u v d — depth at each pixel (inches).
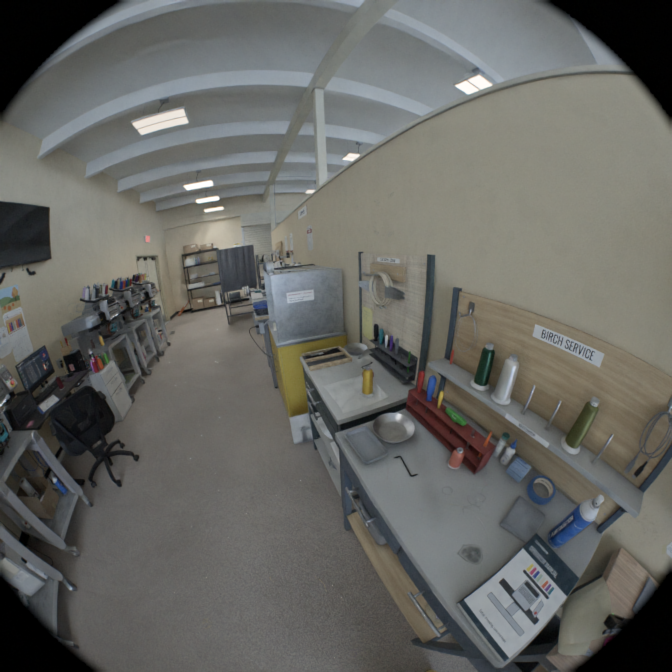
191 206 225.46
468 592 9.38
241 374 117.44
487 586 8.91
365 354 57.22
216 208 221.81
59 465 27.39
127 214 128.42
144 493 46.19
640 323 7.47
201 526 41.53
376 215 44.90
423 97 69.37
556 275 15.90
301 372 71.30
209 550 35.63
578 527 7.67
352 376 47.91
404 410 34.45
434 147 24.86
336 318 70.60
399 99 72.02
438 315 35.33
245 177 183.46
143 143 70.53
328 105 85.16
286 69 50.12
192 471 58.44
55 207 42.30
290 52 38.84
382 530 21.45
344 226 60.30
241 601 25.02
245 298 304.93
